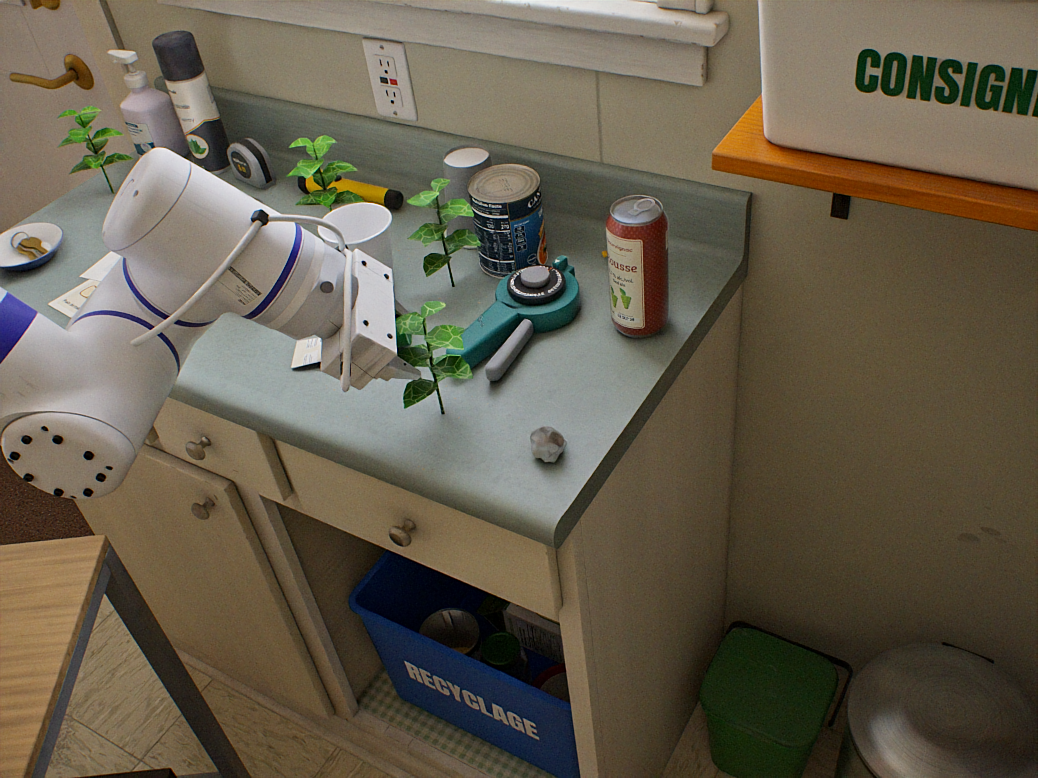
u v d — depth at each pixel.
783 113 0.883
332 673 1.615
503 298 1.166
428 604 1.749
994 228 1.060
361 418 1.078
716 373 1.286
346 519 1.190
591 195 1.288
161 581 1.702
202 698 1.468
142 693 1.896
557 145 1.289
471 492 0.983
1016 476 1.251
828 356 1.282
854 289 1.198
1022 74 0.756
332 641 1.611
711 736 1.613
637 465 1.114
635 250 1.045
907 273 1.148
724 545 1.604
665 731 1.612
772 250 1.222
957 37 0.762
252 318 0.901
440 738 1.659
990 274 1.096
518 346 1.117
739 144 0.923
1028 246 1.054
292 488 1.256
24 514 2.275
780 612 1.677
